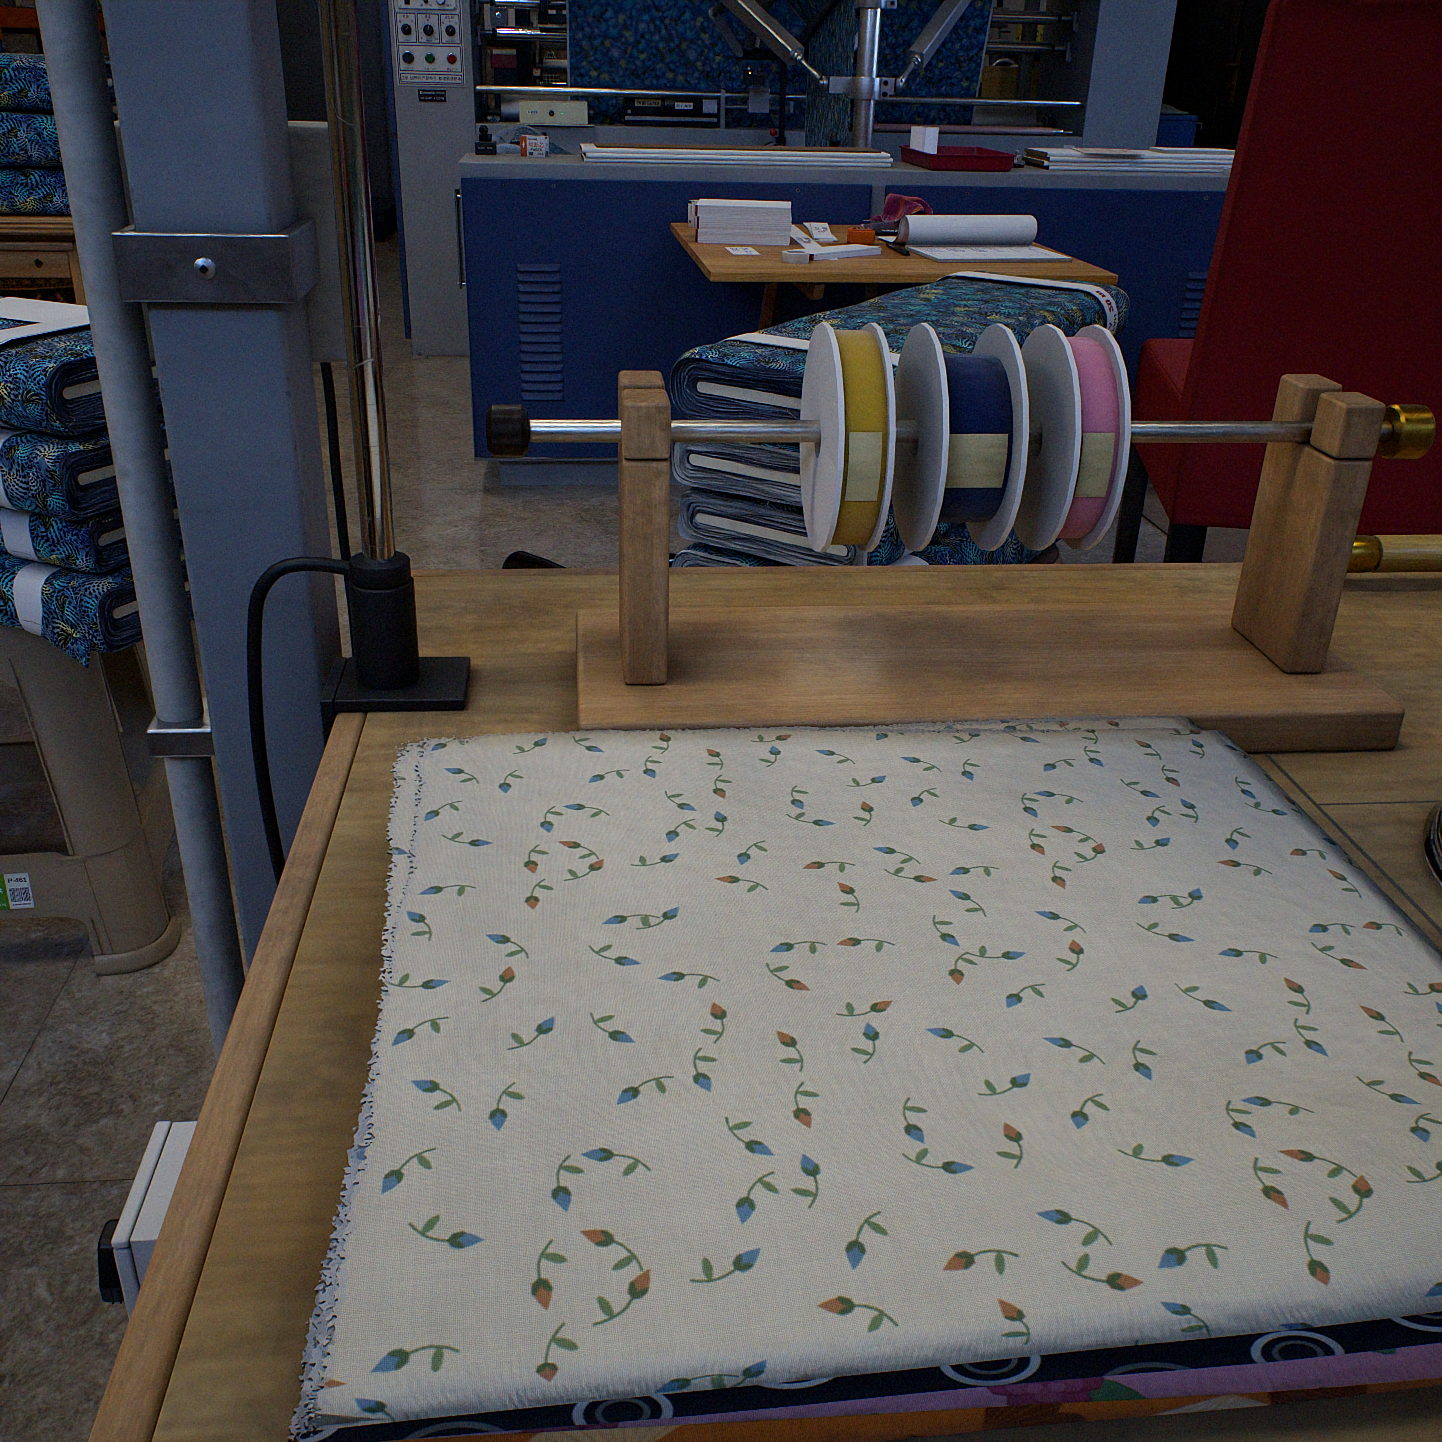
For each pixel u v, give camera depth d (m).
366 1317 0.235
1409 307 2.007
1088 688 0.507
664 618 0.488
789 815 0.395
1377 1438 0.253
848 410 0.454
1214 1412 0.257
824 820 0.393
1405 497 2.147
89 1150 1.408
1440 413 2.085
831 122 3.951
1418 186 1.905
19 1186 1.362
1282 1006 0.323
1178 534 2.232
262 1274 0.280
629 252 3.280
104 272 0.513
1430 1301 0.246
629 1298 0.241
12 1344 1.198
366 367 0.471
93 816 1.611
